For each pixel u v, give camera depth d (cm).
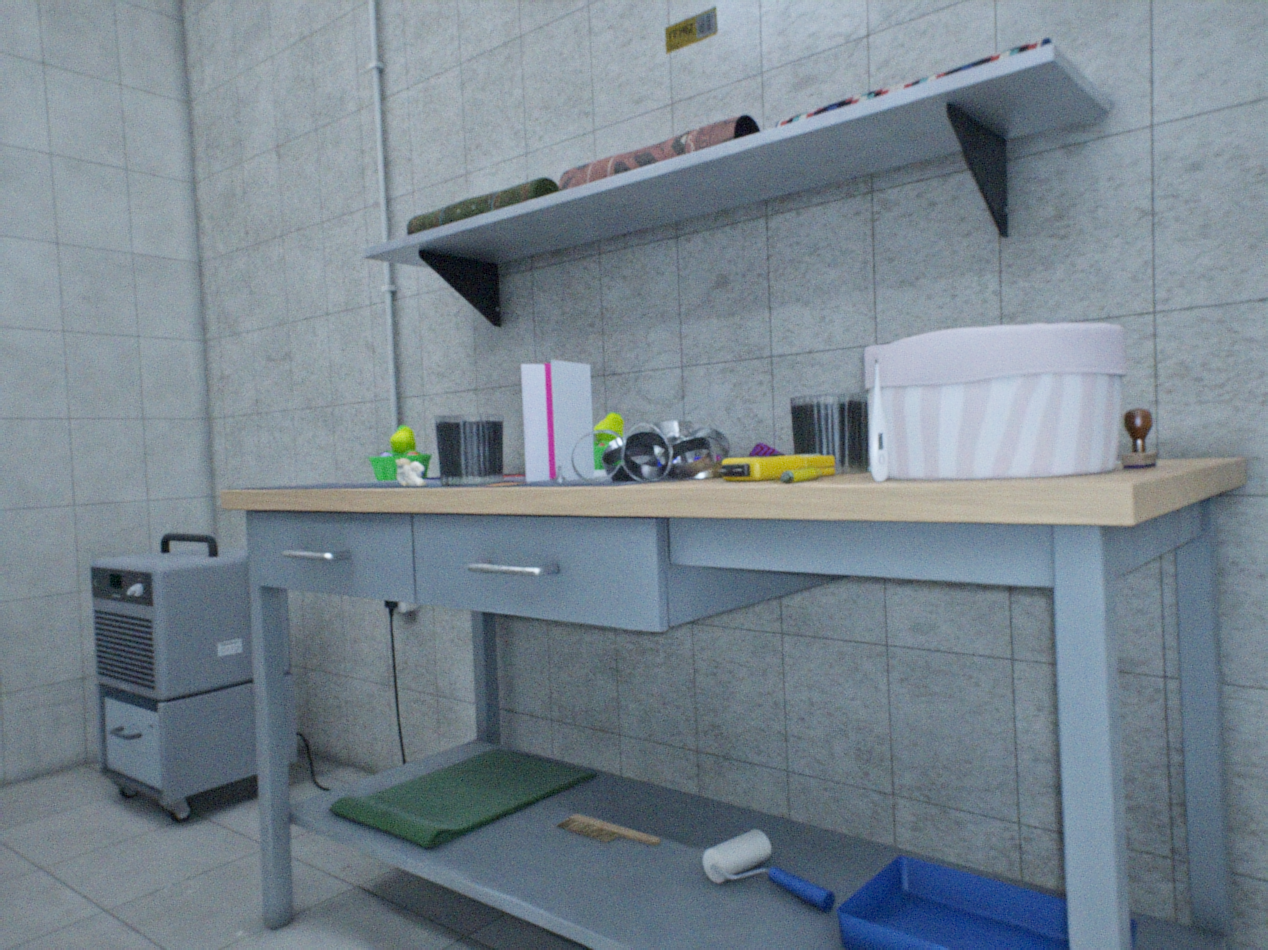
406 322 234.7
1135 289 130.1
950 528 88.6
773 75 164.6
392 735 246.5
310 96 256.6
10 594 260.4
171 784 219.7
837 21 156.5
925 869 131.6
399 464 145.6
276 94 267.4
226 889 188.8
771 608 169.8
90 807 239.0
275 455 277.7
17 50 264.7
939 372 92.1
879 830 158.4
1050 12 135.7
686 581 113.5
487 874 144.3
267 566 165.9
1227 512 124.5
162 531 291.0
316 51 253.6
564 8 195.5
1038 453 90.0
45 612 266.7
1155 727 131.1
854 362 157.1
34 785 258.3
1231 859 126.4
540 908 132.9
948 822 150.6
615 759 196.1
